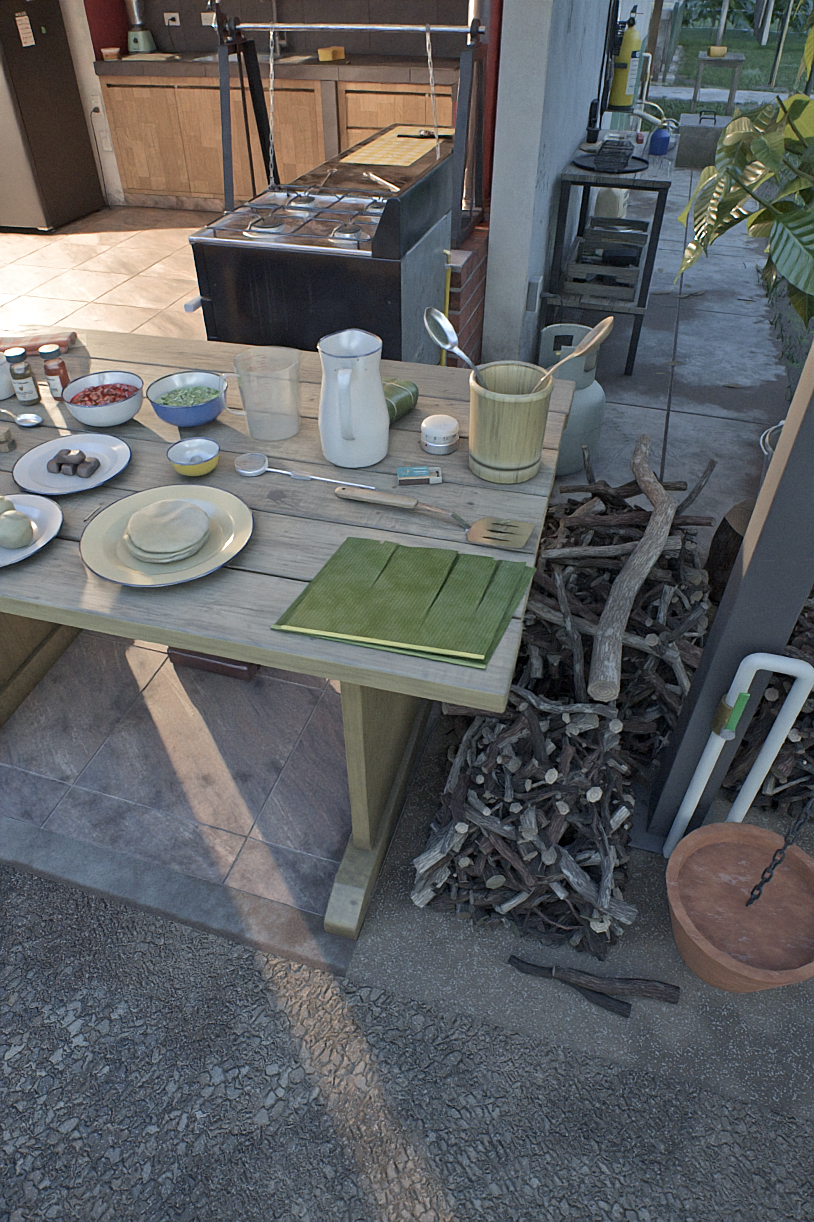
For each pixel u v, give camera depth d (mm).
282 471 1308
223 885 1578
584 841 1419
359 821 1483
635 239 3577
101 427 1443
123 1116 1261
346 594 1067
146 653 2083
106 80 5010
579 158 3077
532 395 1174
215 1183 1191
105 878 1587
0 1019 1377
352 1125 1252
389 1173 1201
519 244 2662
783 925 1346
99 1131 1244
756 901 1380
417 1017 1380
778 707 1637
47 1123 1252
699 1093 1281
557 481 2711
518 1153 1220
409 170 3268
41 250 4786
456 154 2363
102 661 2061
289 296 2009
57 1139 1235
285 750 1835
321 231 2036
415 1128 1248
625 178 2852
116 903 1546
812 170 1313
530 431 1220
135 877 1589
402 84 4524
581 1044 1346
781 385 3277
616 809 1482
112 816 1700
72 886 1574
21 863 1613
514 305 2805
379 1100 1280
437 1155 1219
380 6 4756
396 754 1641
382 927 1511
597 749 1435
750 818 1687
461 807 1342
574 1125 1249
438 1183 1190
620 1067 1313
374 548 1144
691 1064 1318
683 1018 1376
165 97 4973
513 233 2645
